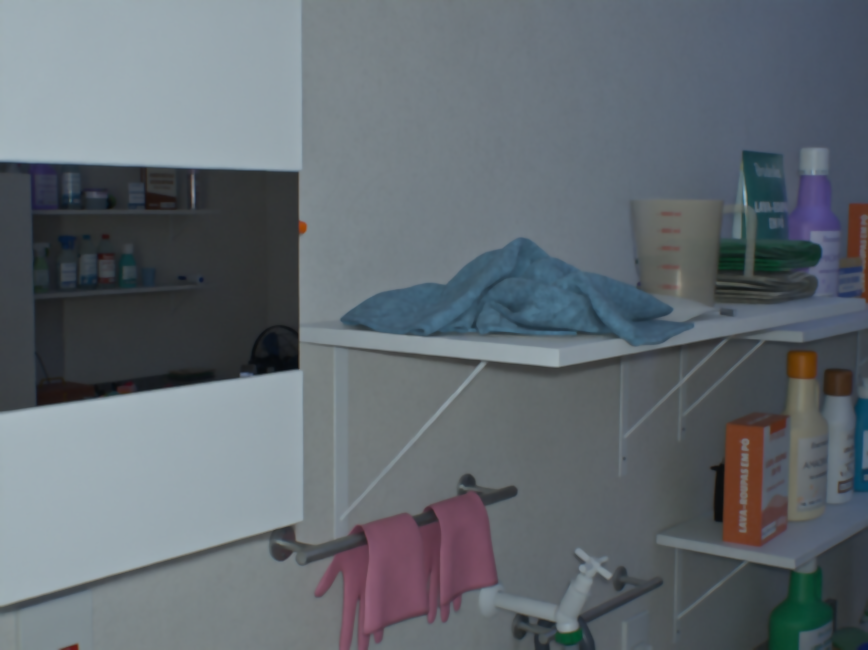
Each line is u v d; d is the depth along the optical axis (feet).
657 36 6.879
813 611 8.137
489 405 5.816
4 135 2.678
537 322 4.345
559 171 6.169
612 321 4.298
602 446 6.681
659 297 5.168
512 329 4.333
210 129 3.137
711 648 7.953
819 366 9.145
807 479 7.490
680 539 7.131
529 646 6.226
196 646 4.457
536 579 6.239
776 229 7.087
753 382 8.214
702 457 7.671
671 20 6.996
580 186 6.336
